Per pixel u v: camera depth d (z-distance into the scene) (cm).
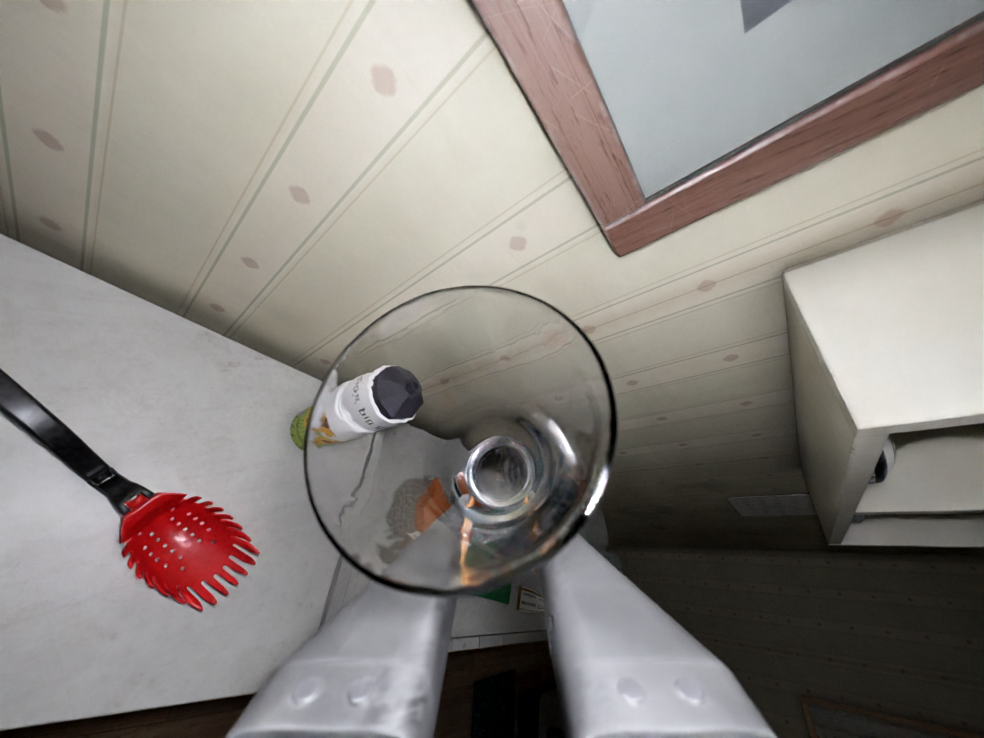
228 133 21.7
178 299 37.1
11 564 25.1
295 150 22.2
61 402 29.0
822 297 24.0
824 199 21.9
